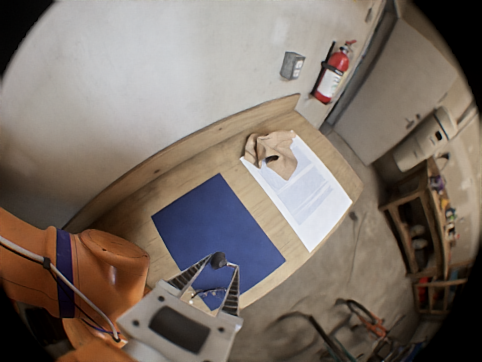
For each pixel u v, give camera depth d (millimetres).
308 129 606
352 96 1271
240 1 144
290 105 609
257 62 341
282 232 426
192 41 204
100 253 136
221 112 459
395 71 519
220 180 487
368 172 1559
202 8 138
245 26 215
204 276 364
